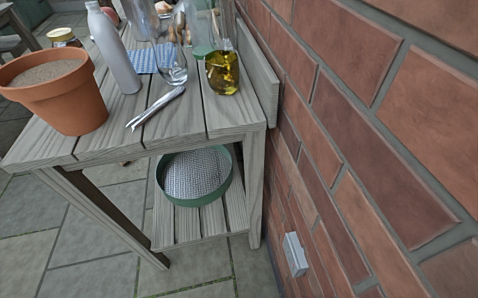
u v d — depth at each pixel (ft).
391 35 0.567
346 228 0.972
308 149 1.223
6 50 6.005
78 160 1.467
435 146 0.501
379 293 0.813
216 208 3.245
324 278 1.330
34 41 7.003
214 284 3.393
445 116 0.467
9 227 4.133
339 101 0.843
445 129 0.472
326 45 0.866
